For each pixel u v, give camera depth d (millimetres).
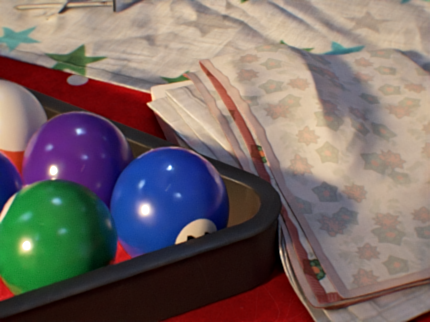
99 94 567
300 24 630
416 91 543
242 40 613
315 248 437
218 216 423
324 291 419
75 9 647
